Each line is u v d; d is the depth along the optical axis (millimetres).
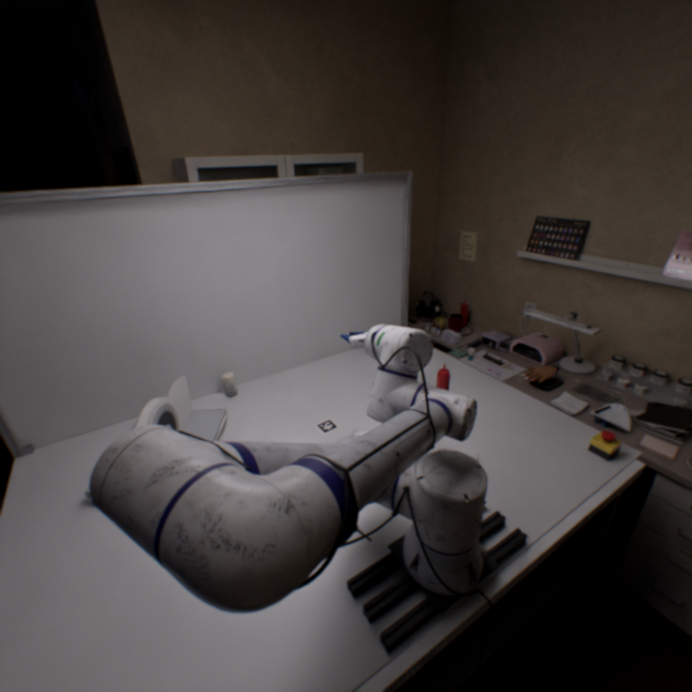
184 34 1622
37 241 1240
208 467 404
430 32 2240
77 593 948
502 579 946
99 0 1448
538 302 2292
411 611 855
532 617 1658
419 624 847
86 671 799
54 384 1412
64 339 1378
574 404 1752
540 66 1933
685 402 1690
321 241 1794
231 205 1521
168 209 1408
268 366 1883
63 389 1434
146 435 454
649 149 1659
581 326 1710
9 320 1274
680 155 1580
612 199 1826
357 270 1965
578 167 1912
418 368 878
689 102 1515
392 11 2074
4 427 1351
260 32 1771
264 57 1816
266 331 1808
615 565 1854
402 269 2122
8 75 3877
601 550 1926
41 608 918
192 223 1468
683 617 1517
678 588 1502
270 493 378
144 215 1374
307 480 415
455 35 2277
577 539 1986
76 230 1284
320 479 424
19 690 773
